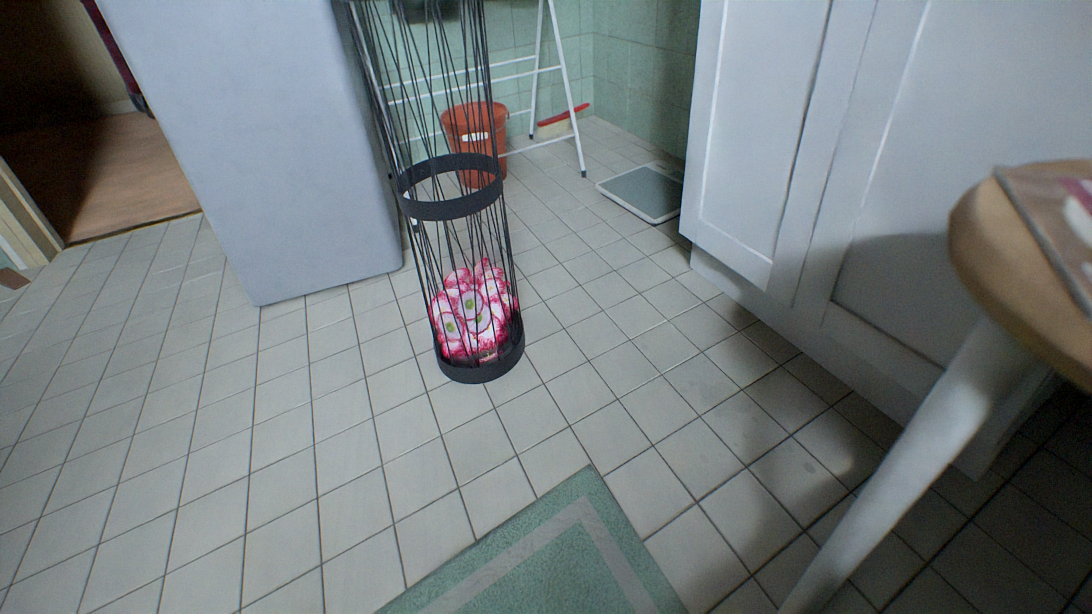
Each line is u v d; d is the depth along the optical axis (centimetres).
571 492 66.2
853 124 60.2
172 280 120.8
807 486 64.9
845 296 69.2
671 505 64.2
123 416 84.8
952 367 30.9
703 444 71.3
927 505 61.6
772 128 72.4
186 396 87.5
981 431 56.7
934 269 57.0
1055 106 43.5
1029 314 23.8
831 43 59.8
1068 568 54.7
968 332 55.6
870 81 56.8
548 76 184.2
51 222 155.7
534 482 68.5
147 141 222.3
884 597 53.8
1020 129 46.2
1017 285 24.6
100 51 256.5
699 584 56.3
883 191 59.9
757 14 69.2
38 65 247.3
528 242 122.4
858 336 68.3
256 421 81.5
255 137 89.3
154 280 121.4
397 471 71.6
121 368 95.2
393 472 71.5
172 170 187.4
